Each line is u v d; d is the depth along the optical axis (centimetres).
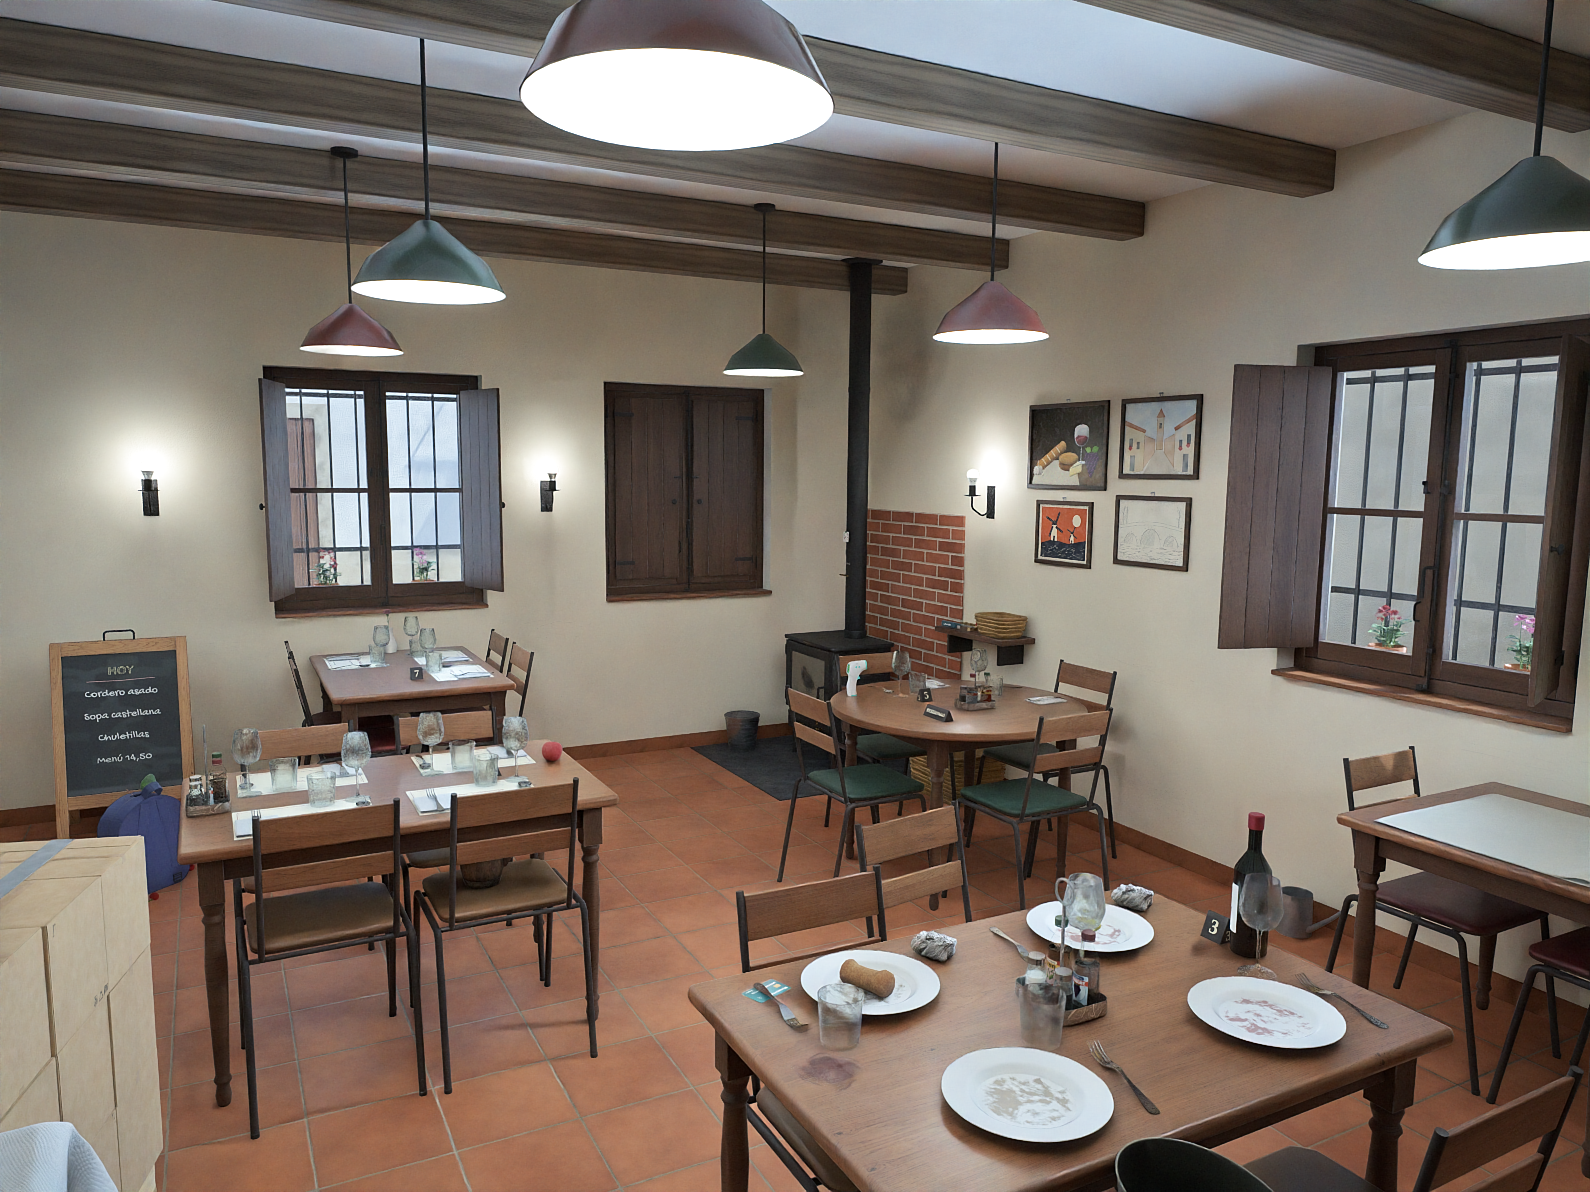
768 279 619.1
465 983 376.8
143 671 518.6
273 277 558.9
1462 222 213.1
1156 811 506.4
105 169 397.8
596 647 661.3
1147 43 310.1
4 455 515.6
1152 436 496.2
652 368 657.5
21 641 527.1
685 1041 340.2
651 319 653.7
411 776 358.7
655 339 656.3
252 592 571.1
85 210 468.2
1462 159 370.2
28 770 534.4
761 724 719.9
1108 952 232.9
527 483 630.8
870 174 427.0
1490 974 362.9
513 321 616.6
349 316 422.8
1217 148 381.8
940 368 636.9
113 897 238.7
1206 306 467.0
